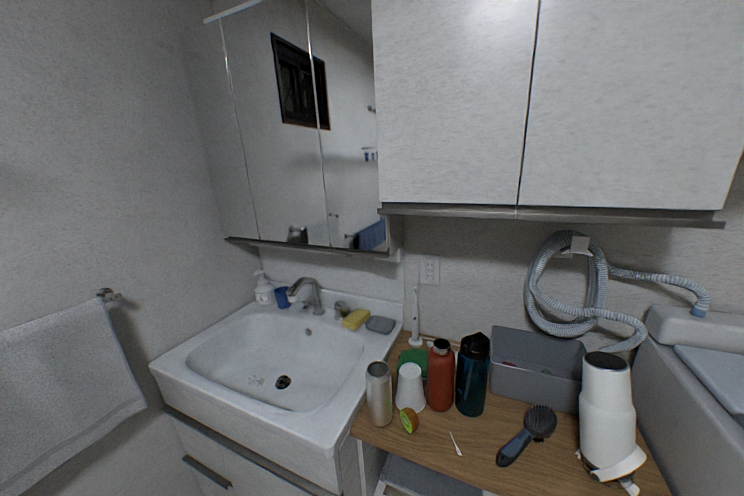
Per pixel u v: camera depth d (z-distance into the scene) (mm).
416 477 776
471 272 892
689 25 389
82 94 684
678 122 426
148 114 824
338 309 1062
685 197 451
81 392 674
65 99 657
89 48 687
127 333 823
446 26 513
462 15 498
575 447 602
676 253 661
